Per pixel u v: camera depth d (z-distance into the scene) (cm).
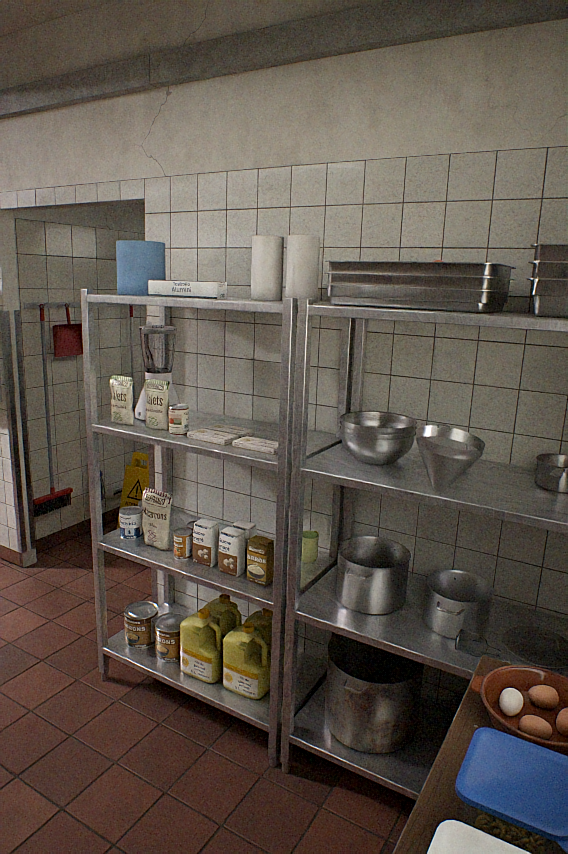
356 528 238.3
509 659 175.9
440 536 220.3
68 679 265.6
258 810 201.8
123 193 268.8
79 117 274.3
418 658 179.9
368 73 202.2
